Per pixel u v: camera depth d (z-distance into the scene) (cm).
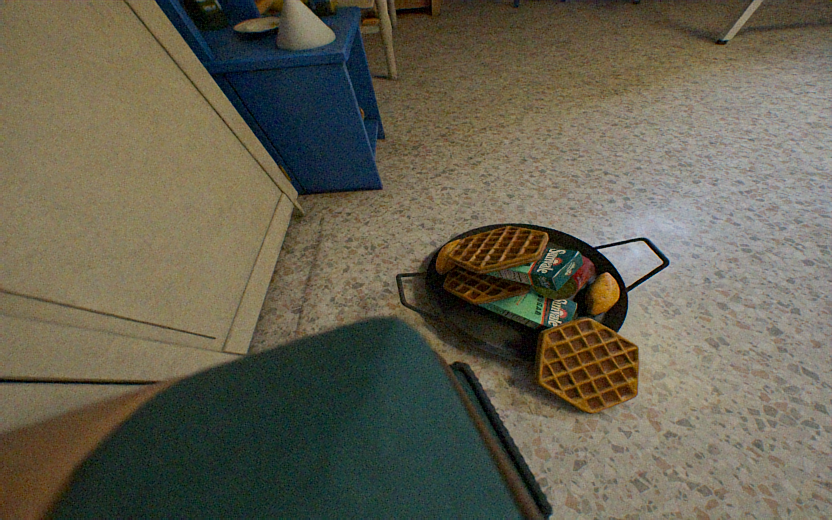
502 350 52.0
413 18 190.3
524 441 44.2
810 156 79.0
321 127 63.6
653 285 58.7
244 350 46.8
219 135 46.1
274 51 51.3
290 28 48.9
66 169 25.9
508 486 7.3
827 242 61.9
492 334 54.8
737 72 111.5
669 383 47.6
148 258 32.7
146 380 30.9
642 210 71.5
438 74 131.6
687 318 54.0
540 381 45.2
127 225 30.7
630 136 91.0
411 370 5.9
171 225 36.0
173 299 35.3
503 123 101.4
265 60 50.1
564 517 38.7
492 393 48.7
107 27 30.6
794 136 84.9
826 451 40.9
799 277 57.4
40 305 23.6
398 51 154.0
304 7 48.3
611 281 54.7
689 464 41.1
